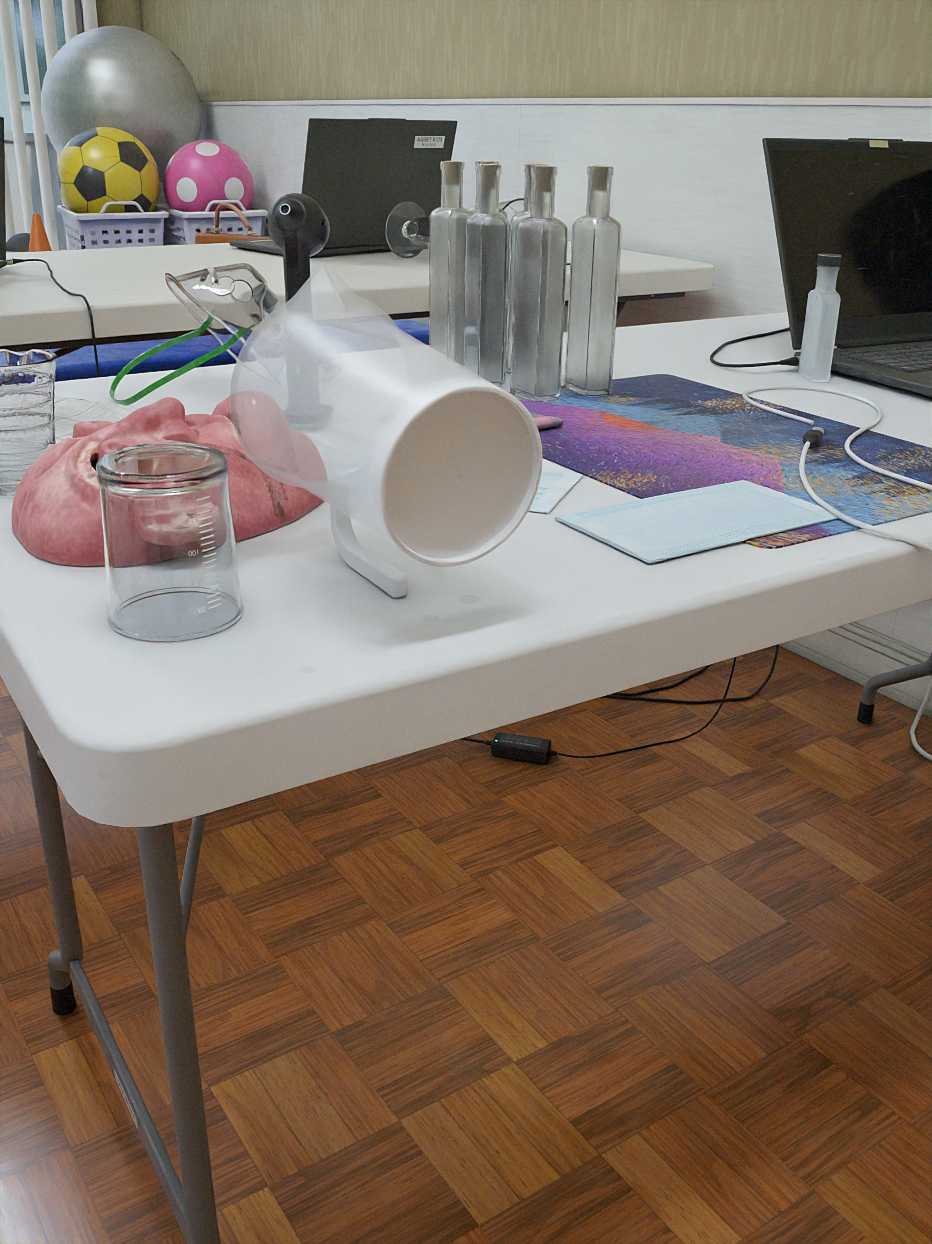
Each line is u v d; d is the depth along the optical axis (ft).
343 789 5.908
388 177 7.160
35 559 2.250
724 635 2.190
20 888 5.100
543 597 2.115
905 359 4.059
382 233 7.369
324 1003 4.475
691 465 2.926
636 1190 3.705
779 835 5.589
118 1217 3.575
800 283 4.182
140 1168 3.747
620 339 4.634
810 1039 4.336
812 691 7.018
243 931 4.863
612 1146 3.867
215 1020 4.378
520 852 5.426
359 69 10.556
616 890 5.169
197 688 1.757
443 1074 4.151
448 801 5.822
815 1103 4.049
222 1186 3.691
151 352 3.637
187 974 2.503
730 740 6.444
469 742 6.376
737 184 7.125
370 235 7.314
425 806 5.776
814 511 2.574
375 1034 4.328
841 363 3.993
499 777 6.042
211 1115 3.957
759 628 2.239
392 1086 4.095
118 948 4.746
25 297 5.455
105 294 5.573
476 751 6.286
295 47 11.469
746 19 6.819
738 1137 3.907
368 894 5.113
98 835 5.489
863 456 3.039
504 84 8.852
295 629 1.964
